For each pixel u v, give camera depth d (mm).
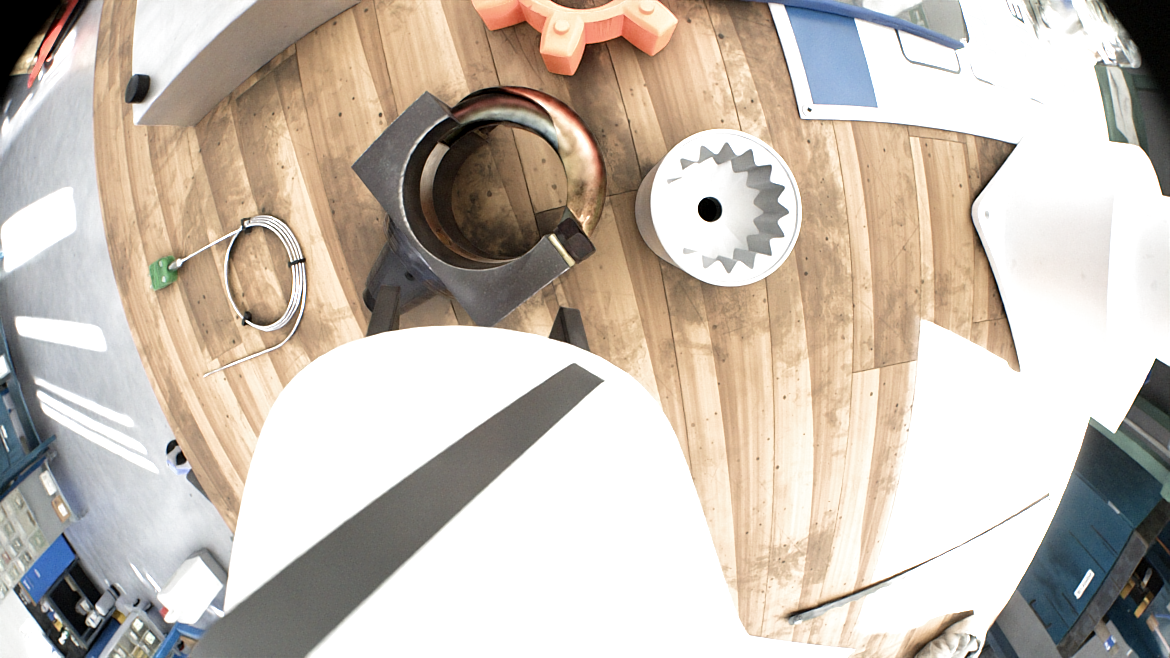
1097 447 687
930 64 92
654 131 129
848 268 148
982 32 71
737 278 110
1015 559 241
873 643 282
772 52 108
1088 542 596
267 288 159
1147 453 356
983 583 253
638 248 151
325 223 146
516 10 96
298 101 118
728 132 90
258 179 134
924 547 225
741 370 173
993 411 173
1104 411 89
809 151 127
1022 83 77
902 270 145
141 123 77
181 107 91
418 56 114
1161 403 397
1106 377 81
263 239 148
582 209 121
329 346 173
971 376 164
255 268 154
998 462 190
